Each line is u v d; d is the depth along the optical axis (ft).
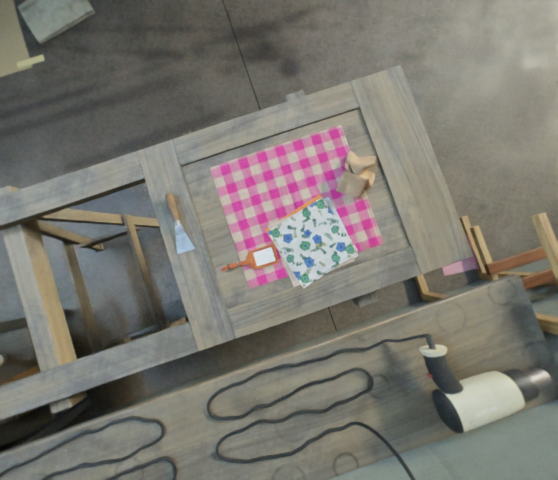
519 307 2.017
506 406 1.739
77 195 2.847
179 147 2.880
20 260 2.916
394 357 1.994
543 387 1.831
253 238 2.838
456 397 1.780
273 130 2.893
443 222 2.836
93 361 2.744
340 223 2.845
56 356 2.856
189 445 1.954
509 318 2.012
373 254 2.834
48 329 2.872
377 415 1.969
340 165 2.886
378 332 2.005
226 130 2.892
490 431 1.903
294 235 2.826
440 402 1.815
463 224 5.312
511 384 1.777
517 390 1.759
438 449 1.895
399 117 2.904
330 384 1.981
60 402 2.827
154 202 2.844
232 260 2.828
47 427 4.287
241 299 2.804
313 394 1.977
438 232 2.829
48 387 2.728
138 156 2.877
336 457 1.950
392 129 2.896
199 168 2.887
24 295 2.894
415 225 2.833
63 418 4.580
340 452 1.952
